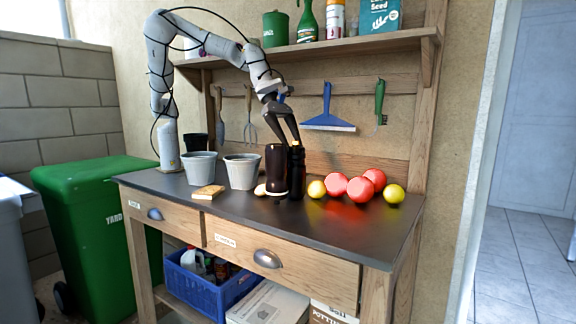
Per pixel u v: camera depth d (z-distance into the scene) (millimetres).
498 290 1763
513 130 2928
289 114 942
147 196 1068
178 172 1270
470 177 925
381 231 693
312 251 665
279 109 902
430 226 1029
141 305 1341
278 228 709
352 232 687
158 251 1596
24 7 2888
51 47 1772
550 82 2699
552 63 2666
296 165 876
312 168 1234
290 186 889
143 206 1101
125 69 2012
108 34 2051
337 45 853
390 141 1051
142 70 1892
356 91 1055
